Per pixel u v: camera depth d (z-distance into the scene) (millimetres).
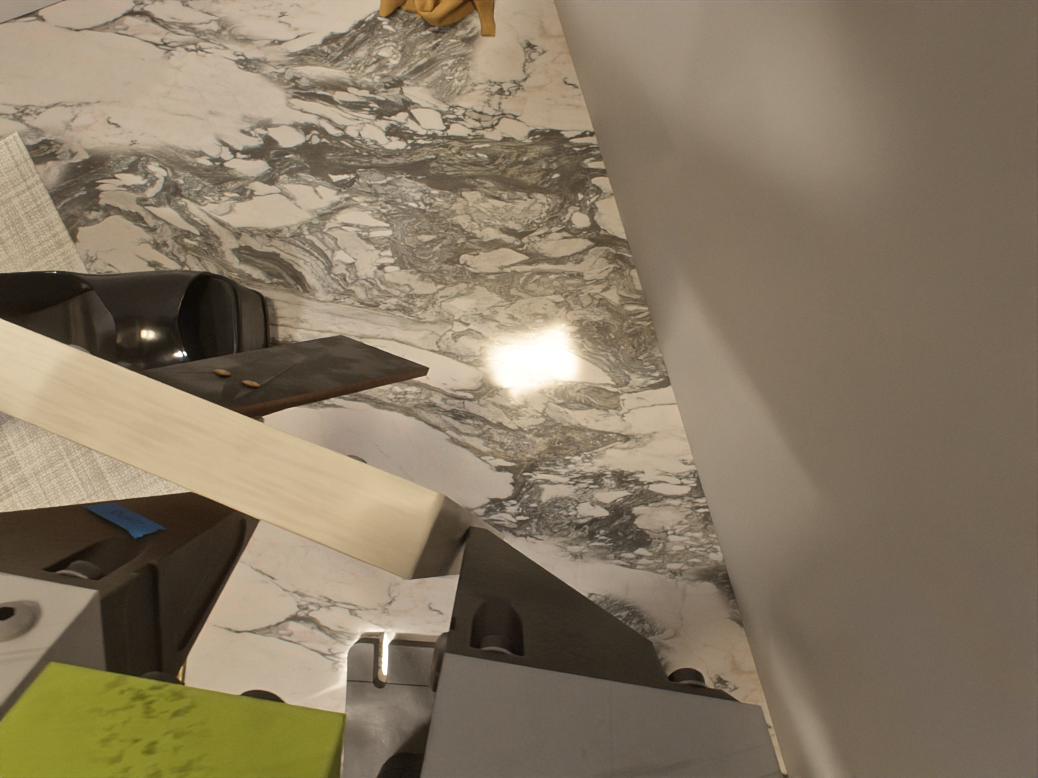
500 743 81
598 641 108
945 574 128
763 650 370
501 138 435
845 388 151
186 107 448
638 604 423
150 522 119
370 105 440
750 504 291
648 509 424
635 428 426
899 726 180
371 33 441
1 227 452
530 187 433
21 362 118
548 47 434
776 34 132
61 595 87
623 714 88
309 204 441
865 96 107
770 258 175
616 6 263
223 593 439
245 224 444
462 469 432
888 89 101
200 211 446
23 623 81
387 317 437
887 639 170
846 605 197
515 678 90
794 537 233
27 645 80
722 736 88
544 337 430
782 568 266
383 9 432
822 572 212
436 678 116
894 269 115
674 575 422
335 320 439
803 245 151
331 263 440
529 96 434
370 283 438
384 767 409
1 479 449
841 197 126
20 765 57
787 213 154
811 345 164
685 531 422
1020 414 92
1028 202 79
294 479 113
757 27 140
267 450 114
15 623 80
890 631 167
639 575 424
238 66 446
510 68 435
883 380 131
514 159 434
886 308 121
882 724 195
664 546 423
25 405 116
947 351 106
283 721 65
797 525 225
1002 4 74
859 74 107
